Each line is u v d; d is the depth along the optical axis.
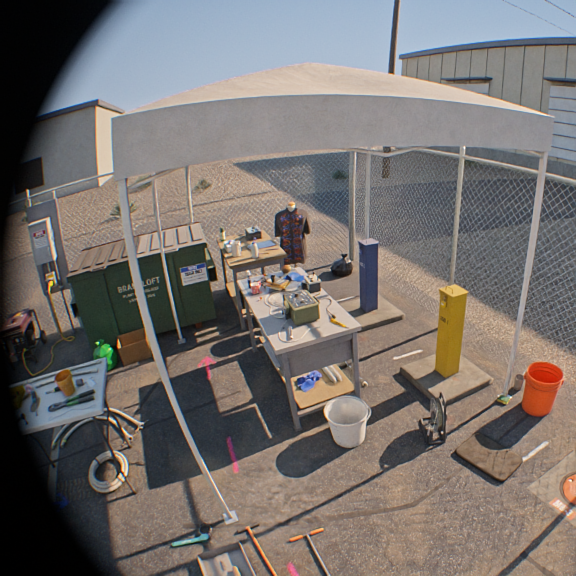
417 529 2.082
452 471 2.540
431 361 3.620
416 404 3.165
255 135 1.321
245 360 3.447
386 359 3.713
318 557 1.791
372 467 2.513
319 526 2.011
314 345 2.583
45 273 2.845
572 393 3.392
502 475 2.488
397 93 1.965
